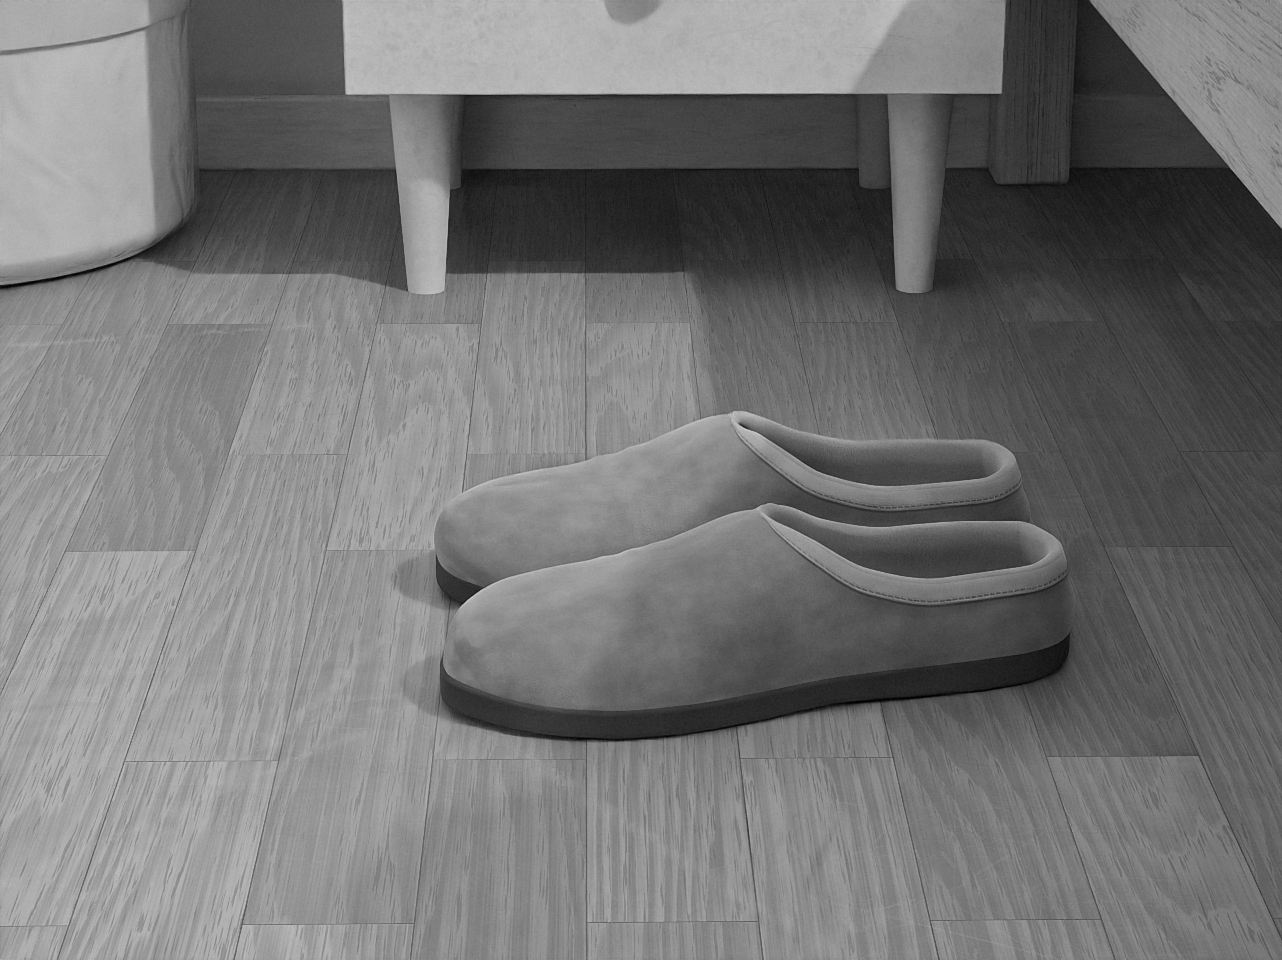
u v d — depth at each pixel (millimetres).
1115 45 2288
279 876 1197
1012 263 2051
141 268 2035
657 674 1317
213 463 1662
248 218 2160
